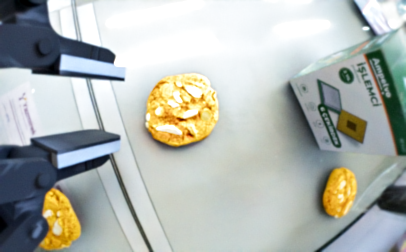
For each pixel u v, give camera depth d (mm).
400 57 111
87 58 72
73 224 149
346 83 146
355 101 146
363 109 142
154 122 169
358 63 126
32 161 52
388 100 116
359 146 163
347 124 165
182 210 190
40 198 59
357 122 153
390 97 114
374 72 117
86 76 69
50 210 142
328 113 182
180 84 174
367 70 122
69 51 63
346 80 145
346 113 161
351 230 266
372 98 129
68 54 63
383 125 129
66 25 170
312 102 195
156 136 170
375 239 219
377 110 129
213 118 181
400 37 115
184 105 173
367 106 137
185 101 173
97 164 86
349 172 223
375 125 137
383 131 131
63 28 169
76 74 64
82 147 72
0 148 54
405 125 110
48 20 52
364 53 118
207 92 181
